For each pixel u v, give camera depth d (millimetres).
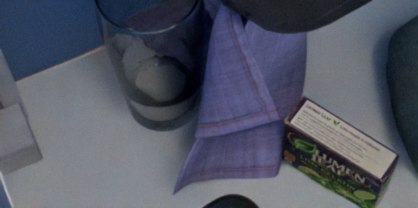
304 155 765
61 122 823
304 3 575
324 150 733
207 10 830
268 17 604
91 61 848
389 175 724
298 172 798
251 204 769
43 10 770
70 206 790
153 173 801
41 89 837
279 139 789
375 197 748
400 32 758
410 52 738
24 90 837
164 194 793
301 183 793
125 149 811
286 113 792
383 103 822
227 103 679
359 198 766
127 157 808
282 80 770
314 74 836
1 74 747
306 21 590
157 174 800
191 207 787
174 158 806
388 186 790
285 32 614
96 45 848
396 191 788
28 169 805
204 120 703
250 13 613
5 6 745
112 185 797
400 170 796
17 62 818
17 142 777
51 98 833
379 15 860
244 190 792
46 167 806
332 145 728
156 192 793
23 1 749
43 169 805
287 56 753
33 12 767
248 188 793
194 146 731
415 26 743
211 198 790
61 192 796
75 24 806
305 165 780
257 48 696
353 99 825
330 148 728
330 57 843
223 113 685
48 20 785
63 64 847
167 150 809
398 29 833
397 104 752
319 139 731
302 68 790
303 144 748
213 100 688
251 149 787
